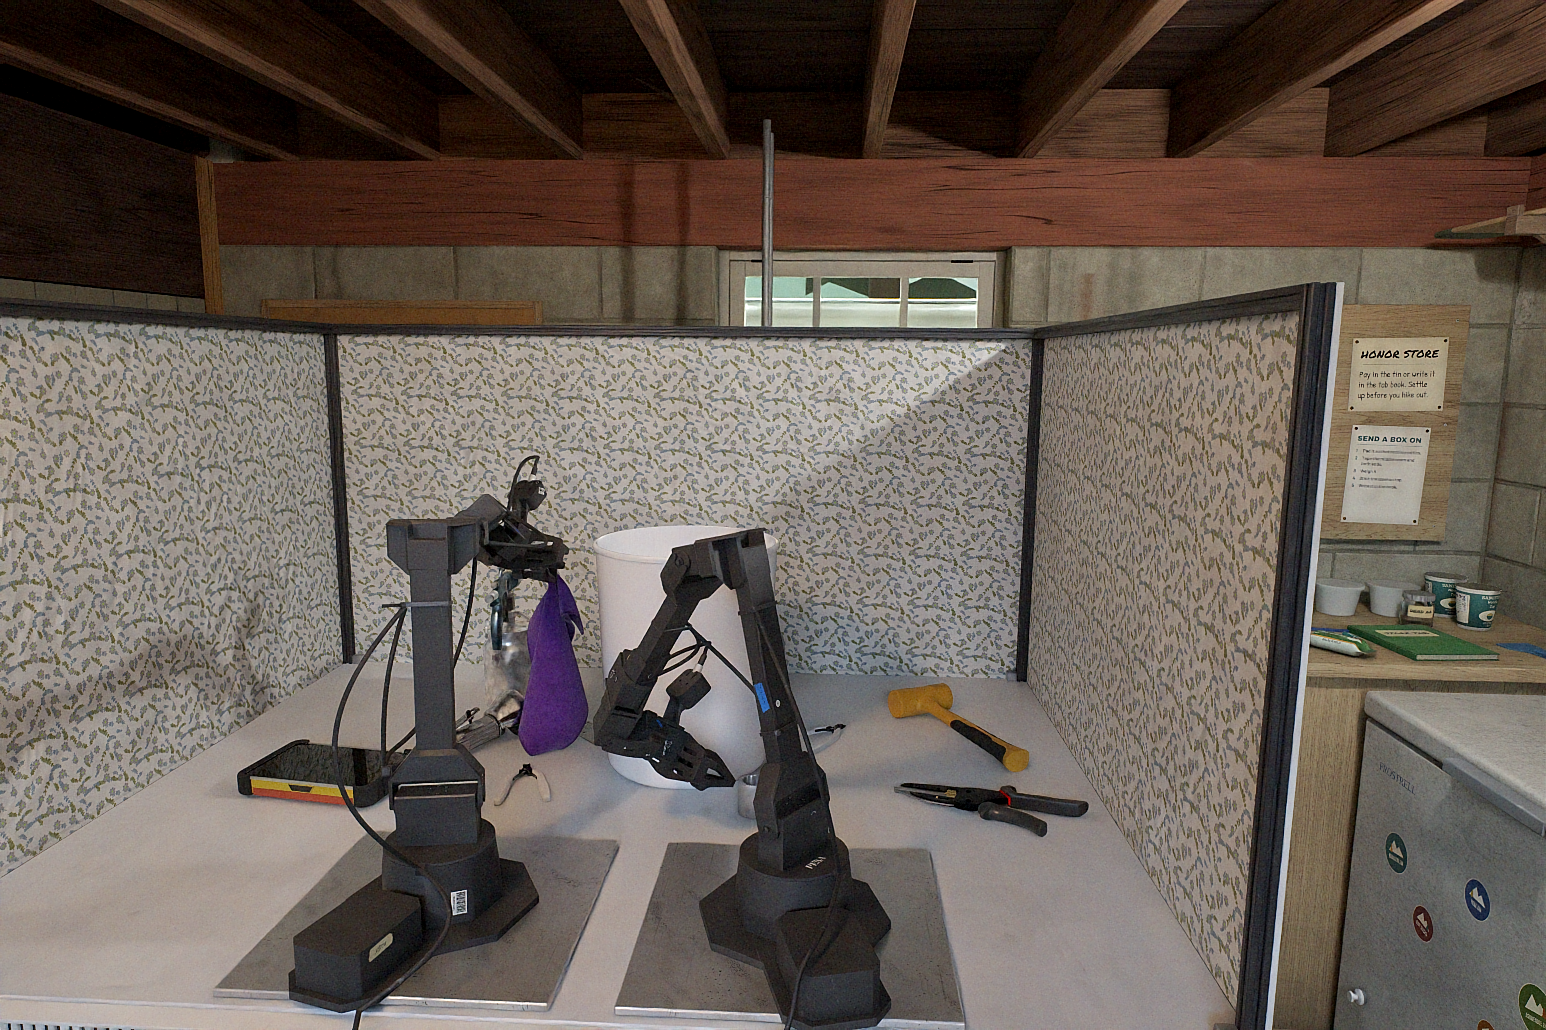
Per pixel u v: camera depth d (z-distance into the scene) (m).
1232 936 1.001
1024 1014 0.983
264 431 1.785
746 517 2.015
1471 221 2.574
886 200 2.658
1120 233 2.633
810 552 2.019
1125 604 1.372
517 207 2.723
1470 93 2.022
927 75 2.528
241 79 2.518
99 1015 0.974
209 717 1.639
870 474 1.987
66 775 1.329
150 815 1.394
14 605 1.238
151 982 1.021
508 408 2.009
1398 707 2.041
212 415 1.632
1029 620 1.994
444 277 2.766
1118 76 2.522
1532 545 2.523
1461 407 2.648
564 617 1.633
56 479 1.302
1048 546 1.843
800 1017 0.948
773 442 1.988
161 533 1.511
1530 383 2.535
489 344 1.991
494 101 2.095
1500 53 1.933
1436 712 2.010
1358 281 2.622
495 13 2.018
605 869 1.239
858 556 2.014
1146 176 2.607
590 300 2.751
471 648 2.093
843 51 2.336
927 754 1.636
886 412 1.966
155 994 1.002
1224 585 1.037
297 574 1.906
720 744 1.479
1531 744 1.843
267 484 1.798
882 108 2.124
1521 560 2.558
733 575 1.095
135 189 2.453
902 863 1.259
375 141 2.779
